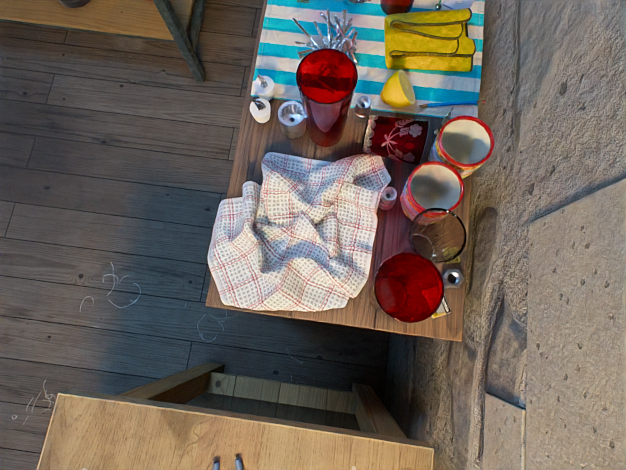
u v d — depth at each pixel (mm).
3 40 1917
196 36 1716
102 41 1910
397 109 718
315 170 681
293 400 1348
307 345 1596
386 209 675
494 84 783
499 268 647
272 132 713
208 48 1895
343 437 714
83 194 1747
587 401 399
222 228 665
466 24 747
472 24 752
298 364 1581
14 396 1573
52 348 1610
